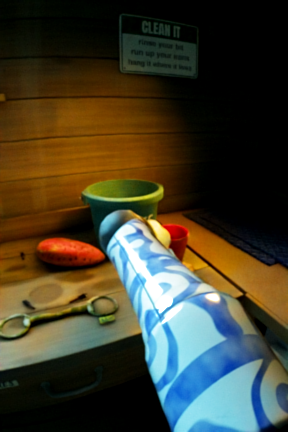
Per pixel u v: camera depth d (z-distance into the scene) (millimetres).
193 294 164
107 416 854
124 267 248
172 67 924
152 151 1022
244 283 654
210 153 1146
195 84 998
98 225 762
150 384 999
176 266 211
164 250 249
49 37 721
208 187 1209
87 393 564
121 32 801
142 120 959
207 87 1025
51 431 766
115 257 280
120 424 824
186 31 891
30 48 710
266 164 1269
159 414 867
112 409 884
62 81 793
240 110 1135
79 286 645
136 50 846
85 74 815
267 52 1089
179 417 116
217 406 106
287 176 1160
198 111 1046
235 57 1027
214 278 679
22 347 450
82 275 692
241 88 1097
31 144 821
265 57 1092
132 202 686
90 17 746
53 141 849
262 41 1053
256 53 1064
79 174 932
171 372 131
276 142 1184
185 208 1196
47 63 751
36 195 887
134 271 227
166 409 127
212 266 747
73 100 829
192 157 1112
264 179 1299
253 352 126
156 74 909
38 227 908
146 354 155
